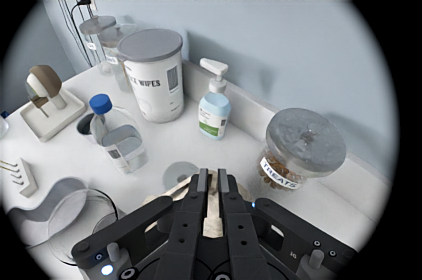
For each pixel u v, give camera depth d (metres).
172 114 0.437
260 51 0.301
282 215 0.090
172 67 0.342
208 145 0.412
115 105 0.493
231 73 0.377
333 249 0.065
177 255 0.063
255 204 0.101
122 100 0.505
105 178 0.362
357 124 0.251
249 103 0.368
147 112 0.426
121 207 0.327
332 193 0.338
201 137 0.426
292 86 0.298
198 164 0.382
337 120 0.273
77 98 0.482
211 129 0.392
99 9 0.611
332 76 0.241
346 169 0.290
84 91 0.533
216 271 0.064
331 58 0.228
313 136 0.223
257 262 0.058
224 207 0.100
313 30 0.223
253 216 0.099
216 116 0.352
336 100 0.256
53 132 0.419
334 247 0.066
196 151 0.402
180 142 0.417
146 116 0.444
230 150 0.404
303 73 0.271
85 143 0.415
